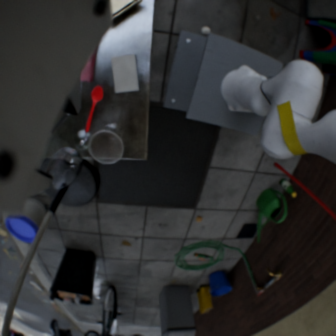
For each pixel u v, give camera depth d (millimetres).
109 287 2219
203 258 1973
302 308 990
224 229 1717
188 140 1205
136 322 3371
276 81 374
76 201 1337
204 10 783
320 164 1115
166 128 1153
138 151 623
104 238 1684
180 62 934
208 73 634
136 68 457
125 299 2544
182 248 1821
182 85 1004
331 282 820
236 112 720
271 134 397
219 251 1893
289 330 1014
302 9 706
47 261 1917
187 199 1474
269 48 891
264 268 1600
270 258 1547
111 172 1300
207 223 1648
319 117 1116
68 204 1356
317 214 1103
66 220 1540
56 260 1898
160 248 1809
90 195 1319
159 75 980
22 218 1172
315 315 834
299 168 1338
